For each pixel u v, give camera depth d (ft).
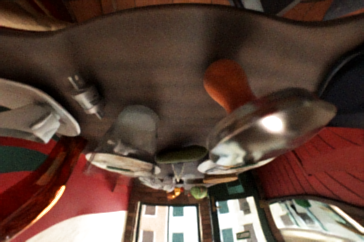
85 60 0.292
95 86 0.349
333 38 0.221
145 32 0.249
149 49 0.283
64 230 1.424
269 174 4.392
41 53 0.248
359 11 1.576
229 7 0.206
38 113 0.340
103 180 2.855
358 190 1.820
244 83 0.197
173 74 0.343
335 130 1.996
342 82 0.282
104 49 0.274
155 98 0.420
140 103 0.441
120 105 0.449
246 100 0.164
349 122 0.386
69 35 0.225
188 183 2.760
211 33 0.252
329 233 3.171
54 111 0.432
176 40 0.266
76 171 1.933
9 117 0.282
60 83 0.346
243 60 0.302
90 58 0.289
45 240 1.264
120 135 0.651
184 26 0.241
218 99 0.240
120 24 0.230
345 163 0.948
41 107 0.360
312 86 0.351
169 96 0.413
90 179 2.332
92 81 0.353
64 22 0.665
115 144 0.639
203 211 4.169
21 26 0.565
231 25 0.234
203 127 0.577
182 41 0.268
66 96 0.400
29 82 0.326
